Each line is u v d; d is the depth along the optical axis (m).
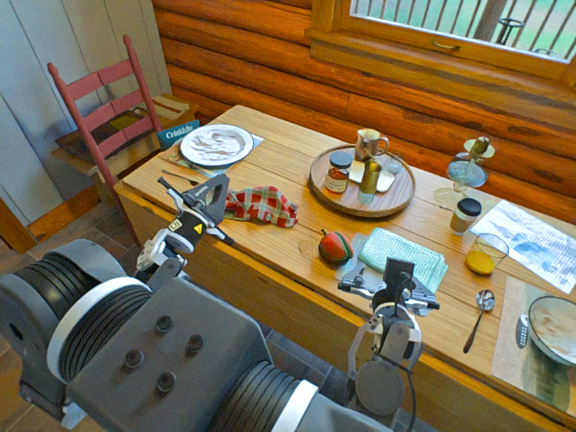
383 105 1.528
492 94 1.235
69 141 1.735
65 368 0.274
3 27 1.346
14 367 1.391
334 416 0.235
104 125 1.852
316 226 0.988
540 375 0.706
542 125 1.230
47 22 1.470
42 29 1.464
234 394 0.241
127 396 0.218
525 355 0.736
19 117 1.526
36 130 1.610
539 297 0.839
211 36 1.783
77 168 1.621
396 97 1.458
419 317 0.797
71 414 0.431
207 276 1.131
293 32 1.529
